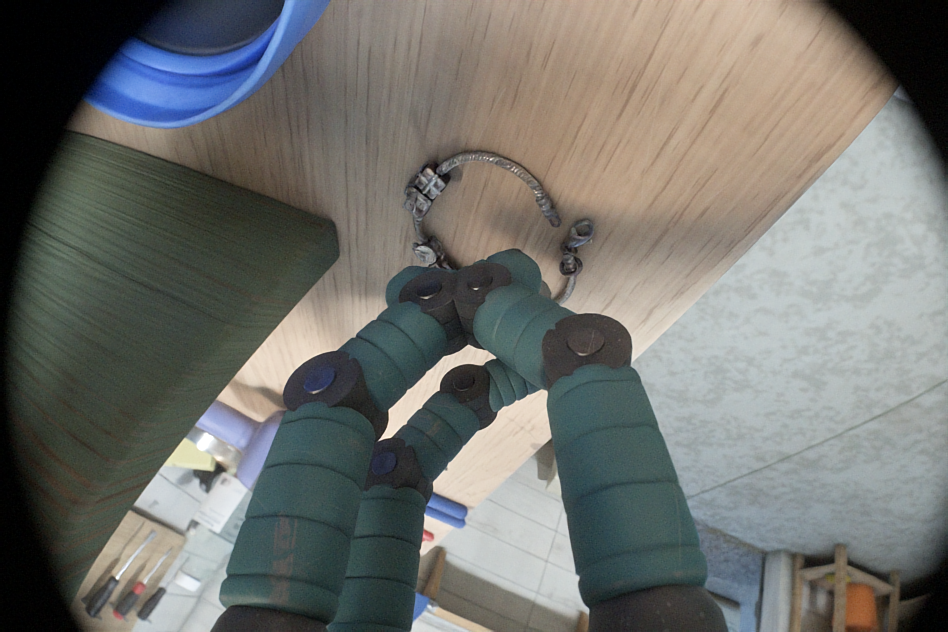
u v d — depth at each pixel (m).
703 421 1.617
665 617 0.050
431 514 0.468
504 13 0.100
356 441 0.084
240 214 0.173
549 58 0.105
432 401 0.130
